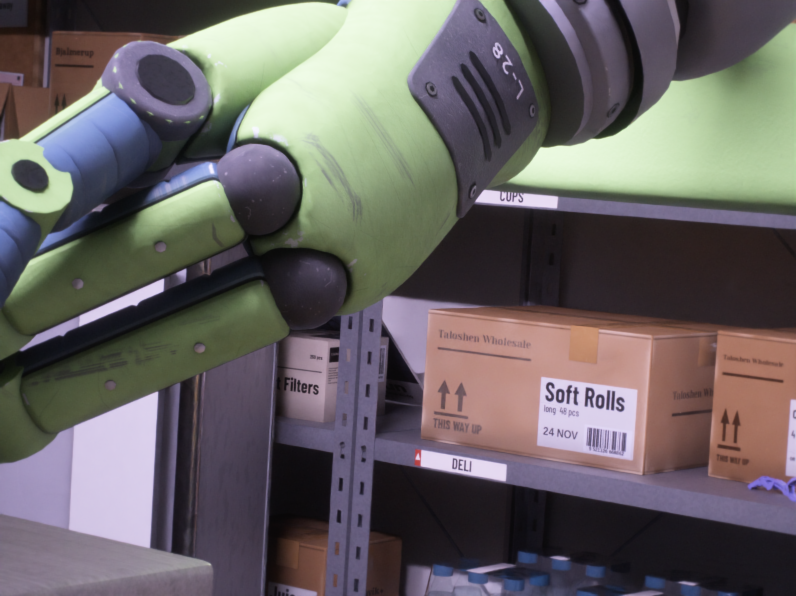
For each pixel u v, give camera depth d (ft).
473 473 10.660
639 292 11.880
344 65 1.439
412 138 1.443
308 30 1.459
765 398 10.157
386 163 1.419
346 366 11.159
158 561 1.986
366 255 1.407
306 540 12.104
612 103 1.607
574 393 10.514
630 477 10.201
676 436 10.475
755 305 11.426
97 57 12.548
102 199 1.350
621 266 11.952
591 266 12.077
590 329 10.451
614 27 1.576
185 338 1.386
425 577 12.842
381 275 1.428
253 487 11.000
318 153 1.385
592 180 3.268
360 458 11.106
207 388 10.023
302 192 1.394
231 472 10.553
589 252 12.085
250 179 1.360
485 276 12.541
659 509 9.988
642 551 11.884
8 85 13.003
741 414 10.246
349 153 1.399
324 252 1.395
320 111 1.401
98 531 9.673
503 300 12.462
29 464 9.657
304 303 1.382
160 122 1.373
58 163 1.309
